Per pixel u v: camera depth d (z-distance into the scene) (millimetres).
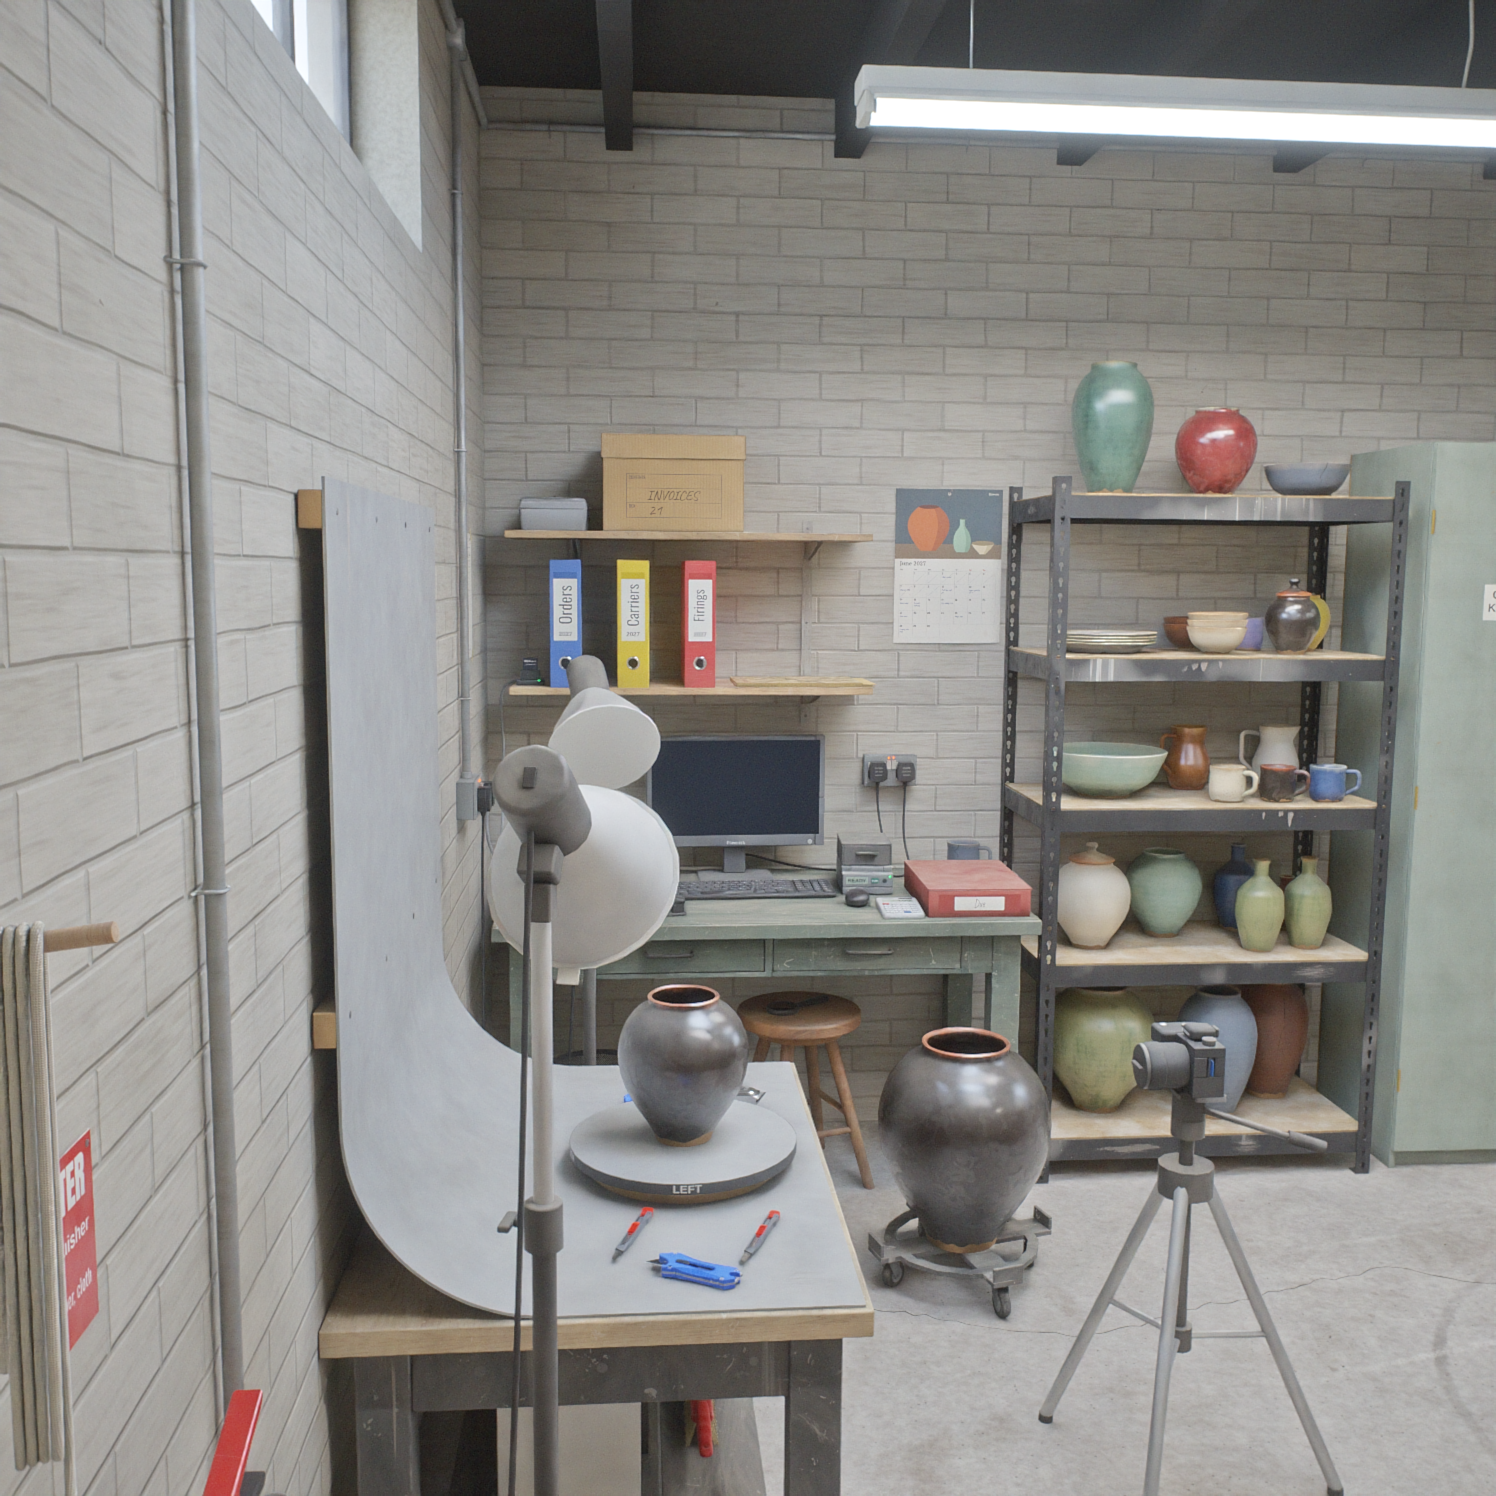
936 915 3471
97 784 1068
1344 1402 2752
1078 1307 3101
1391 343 4008
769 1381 1902
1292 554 4055
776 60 3519
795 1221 2103
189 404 1251
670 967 3442
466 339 3434
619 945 1586
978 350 3912
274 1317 1587
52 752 985
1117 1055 3775
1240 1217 3541
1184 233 3923
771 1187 2218
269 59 1578
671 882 1624
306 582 1751
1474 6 2979
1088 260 3909
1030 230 3886
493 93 3727
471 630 3519
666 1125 2233
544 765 1425
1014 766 4051
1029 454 3957
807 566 3927
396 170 2688
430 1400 1865
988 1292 3159
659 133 3755
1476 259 4001
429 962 2536
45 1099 752
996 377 3925
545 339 3810
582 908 1536
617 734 2788
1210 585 4045
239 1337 1358
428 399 2796
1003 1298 3034
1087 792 3785
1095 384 3663
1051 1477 2517
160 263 1213
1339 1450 2601
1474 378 4040
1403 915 3762
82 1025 1038
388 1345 1806
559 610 3597
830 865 4045
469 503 3489
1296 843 4150
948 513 3951
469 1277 1876
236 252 1445
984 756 4046
